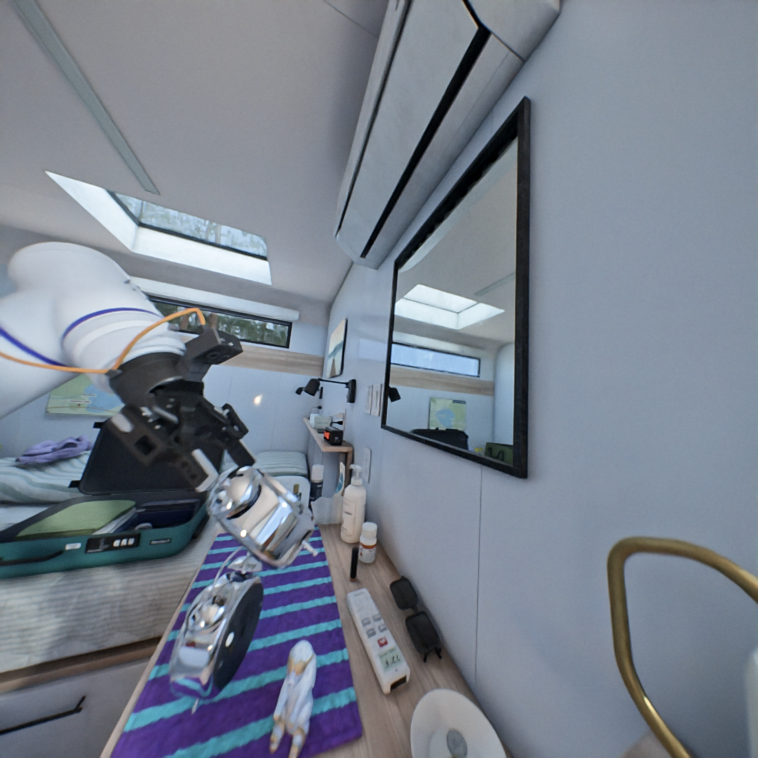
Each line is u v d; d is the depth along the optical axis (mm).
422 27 387
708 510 172
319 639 387
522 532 297
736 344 170
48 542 715
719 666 161
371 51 621
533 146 351
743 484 160
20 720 622
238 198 1134
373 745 275
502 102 424
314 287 1990
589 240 266
